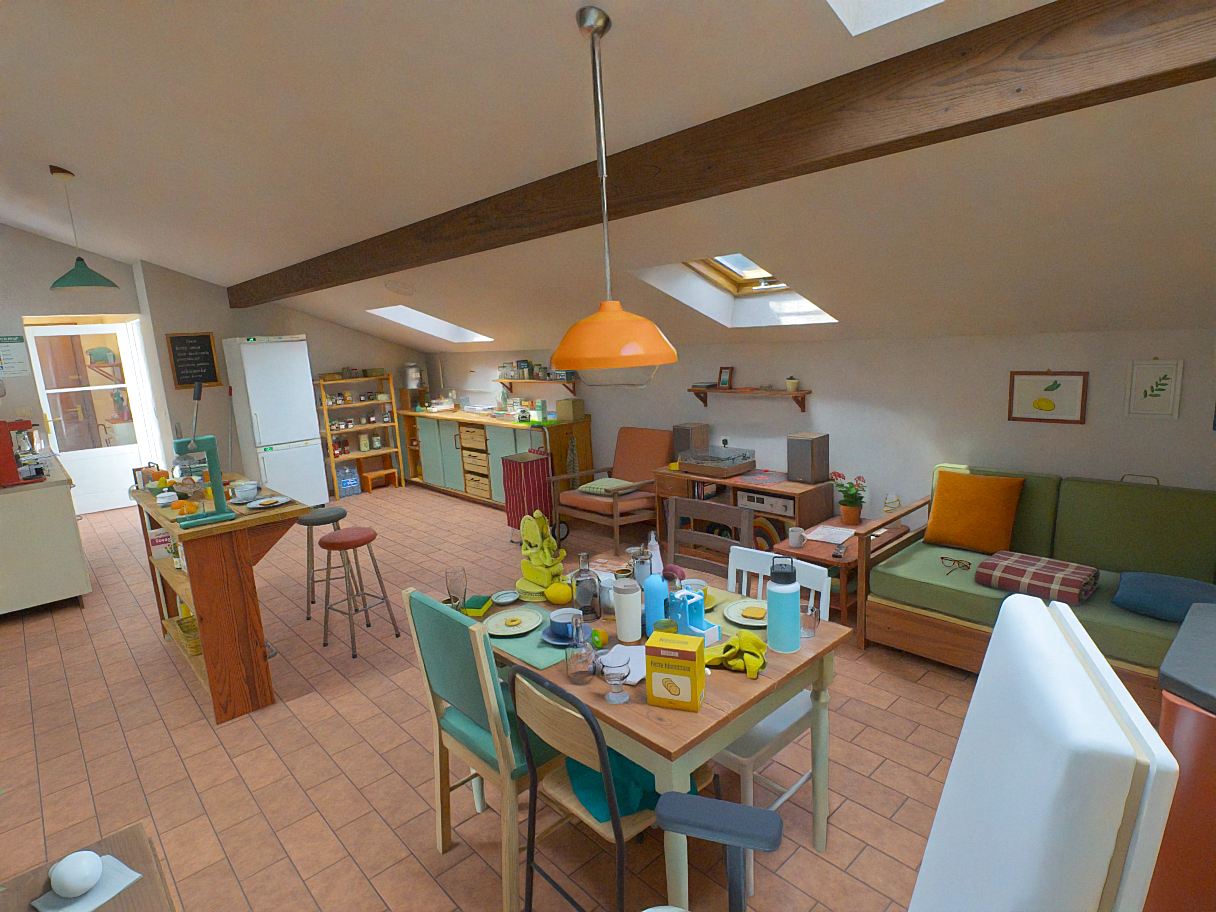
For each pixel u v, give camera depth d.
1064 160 1.966
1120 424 3.167
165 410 6.509
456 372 7.674
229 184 3.665
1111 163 1.935
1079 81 1.434
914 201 2.364
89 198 4.513
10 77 2.903
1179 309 2.765
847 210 2.527
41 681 3.548
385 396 7.598
